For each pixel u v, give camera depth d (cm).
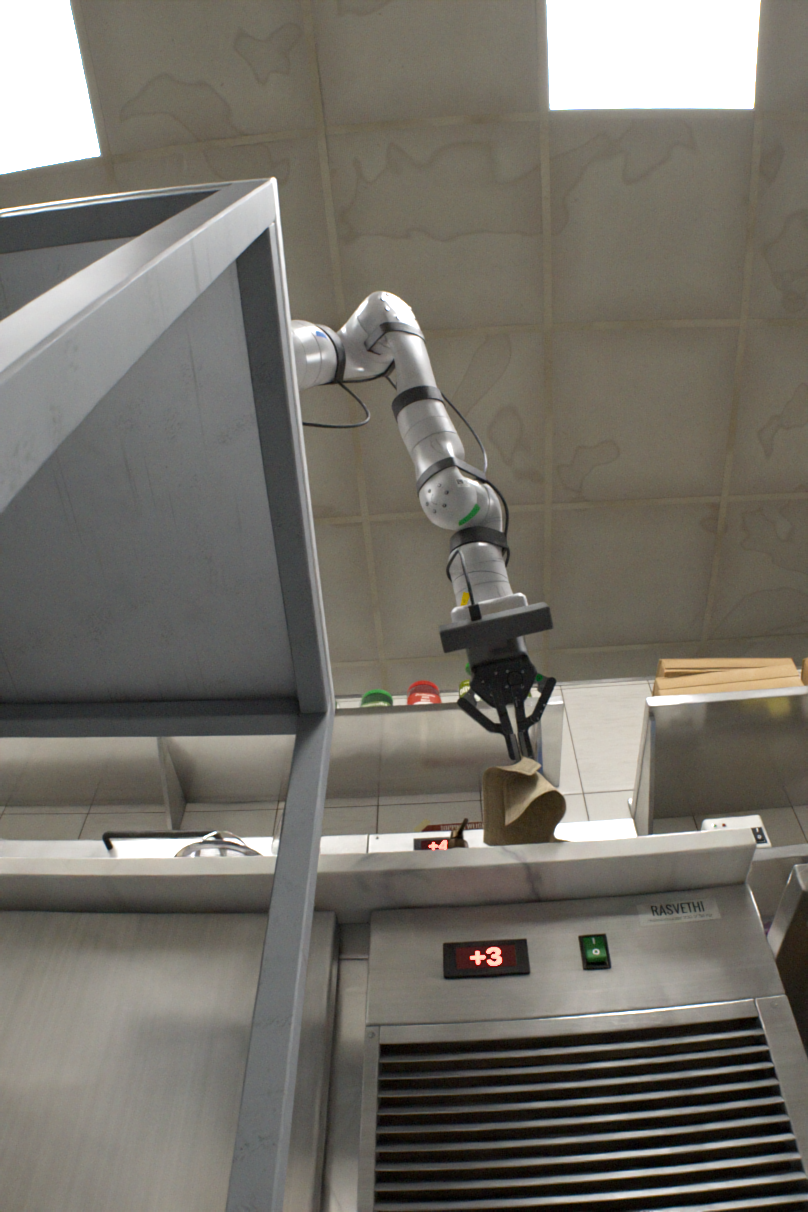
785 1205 63.1
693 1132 69.7
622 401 250.0
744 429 253.9
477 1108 71.5
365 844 148.4
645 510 271.6
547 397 249.6
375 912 90.7
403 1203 65.0
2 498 16.8
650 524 274.6
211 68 196.2
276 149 208.9
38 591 67.2
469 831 148.4
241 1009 79.9
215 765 203.2
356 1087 76.7
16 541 64.4
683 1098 72.5
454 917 89.3
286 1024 47.6
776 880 155.7
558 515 273.4
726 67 192.9
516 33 190.8
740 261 223.4
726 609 294.0
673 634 300.7
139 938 87.7
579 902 89.3
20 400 17.5
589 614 296.0
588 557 282.5
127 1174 66.2
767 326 234.3
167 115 203.0
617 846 87.9
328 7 187.8
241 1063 75.0
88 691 73.4
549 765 201.9
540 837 96.0
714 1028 76.7
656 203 215.2
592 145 206.9
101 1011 80.3
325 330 107.4
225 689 73.0
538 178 212.6
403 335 113.0
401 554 282.8
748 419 251.9
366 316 114.2
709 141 204.6
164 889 90.7
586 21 188.3
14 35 189.4
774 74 193.2
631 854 86.8
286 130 206.0
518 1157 67.7
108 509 62.8
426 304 234.0
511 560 283.6
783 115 198.9
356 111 203.2
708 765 184.0
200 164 210.9
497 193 215.3
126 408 58.0
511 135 206.2
